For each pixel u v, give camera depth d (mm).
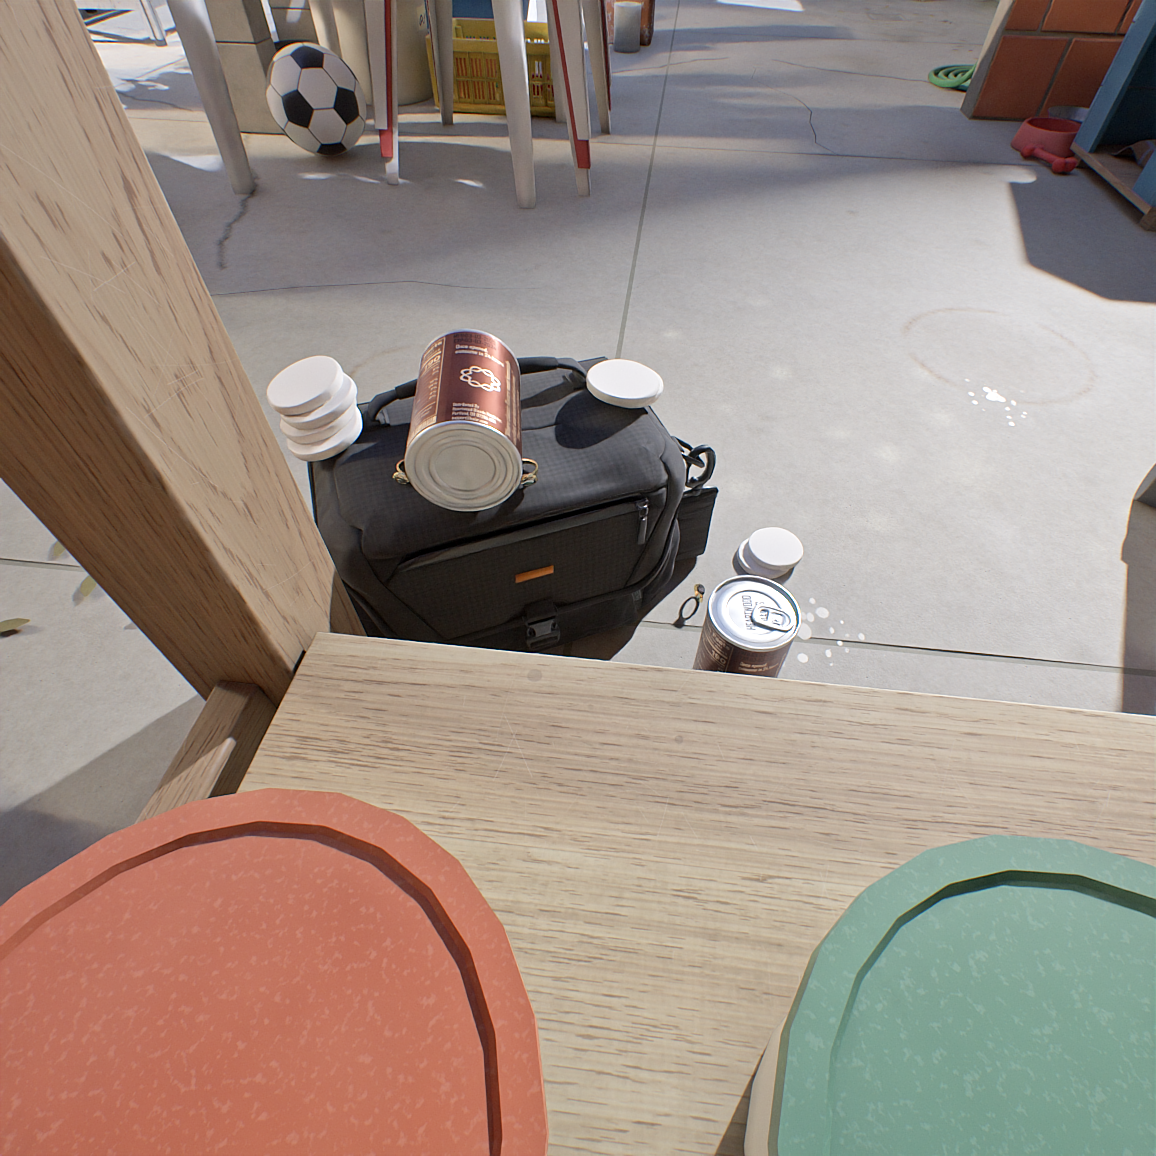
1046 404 920
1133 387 953
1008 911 161
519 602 521
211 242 1237
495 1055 139
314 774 294
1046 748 309
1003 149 1706
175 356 236
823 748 307
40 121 178
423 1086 137
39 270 182
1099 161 1506
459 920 156
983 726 316
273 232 1272
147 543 264
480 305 1088
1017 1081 139
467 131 1735
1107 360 1002
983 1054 142
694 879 267
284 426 481
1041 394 937
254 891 162
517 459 409
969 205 1432
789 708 321
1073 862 168
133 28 2563
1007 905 162
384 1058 140
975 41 2668
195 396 248
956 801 291
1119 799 293
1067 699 600
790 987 243
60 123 184
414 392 491
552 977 243
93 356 202
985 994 150
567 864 270
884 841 279
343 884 163
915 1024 146
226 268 1165
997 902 163
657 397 526
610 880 267
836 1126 134
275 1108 134
